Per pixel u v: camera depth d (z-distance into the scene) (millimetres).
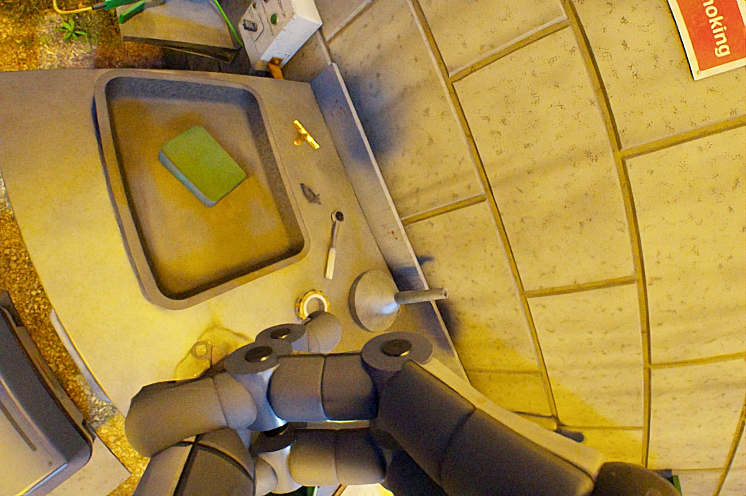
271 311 346
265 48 478
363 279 489
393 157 525
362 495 366
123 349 192
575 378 519
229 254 312
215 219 304
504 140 419
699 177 305
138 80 218
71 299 162
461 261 542
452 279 569
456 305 591
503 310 539
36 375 325
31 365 322
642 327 422
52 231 157
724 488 419
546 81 358
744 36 212
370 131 526
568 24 318
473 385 667
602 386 495
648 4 258
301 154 454
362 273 515
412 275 566
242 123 360
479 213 486
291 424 58
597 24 298
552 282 469
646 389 455
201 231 287
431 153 485
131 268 216
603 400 505
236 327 300
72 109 176
